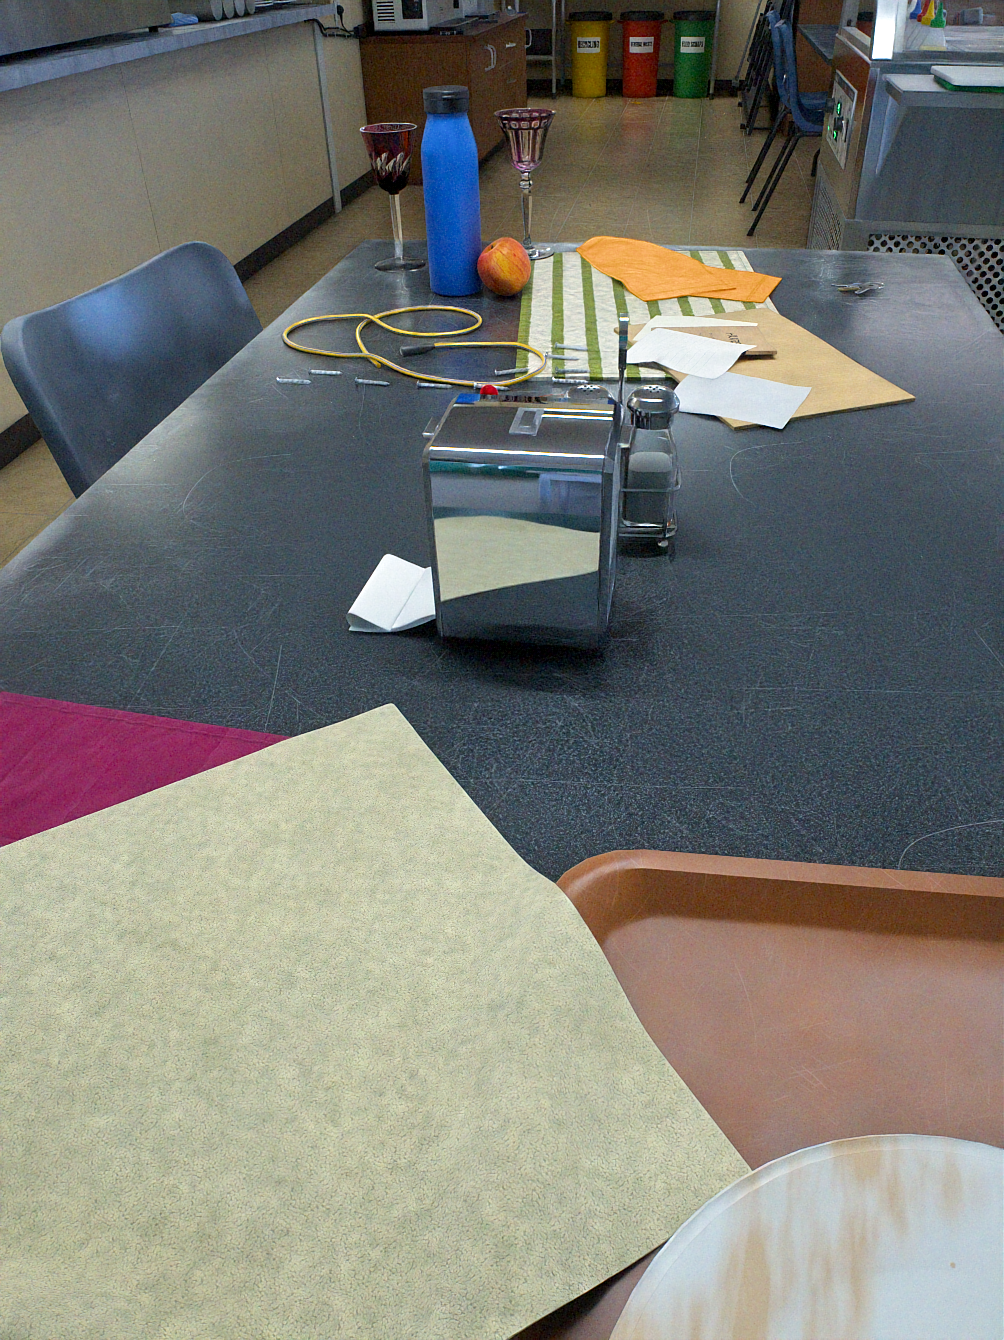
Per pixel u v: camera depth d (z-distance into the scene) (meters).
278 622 0.687
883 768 0.555
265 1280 0.348
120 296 1.154
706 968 0.450
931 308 1.203
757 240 4.244
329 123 4.631
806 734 0.580
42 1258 0.353
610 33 8.143
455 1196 0.360
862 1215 0.346
